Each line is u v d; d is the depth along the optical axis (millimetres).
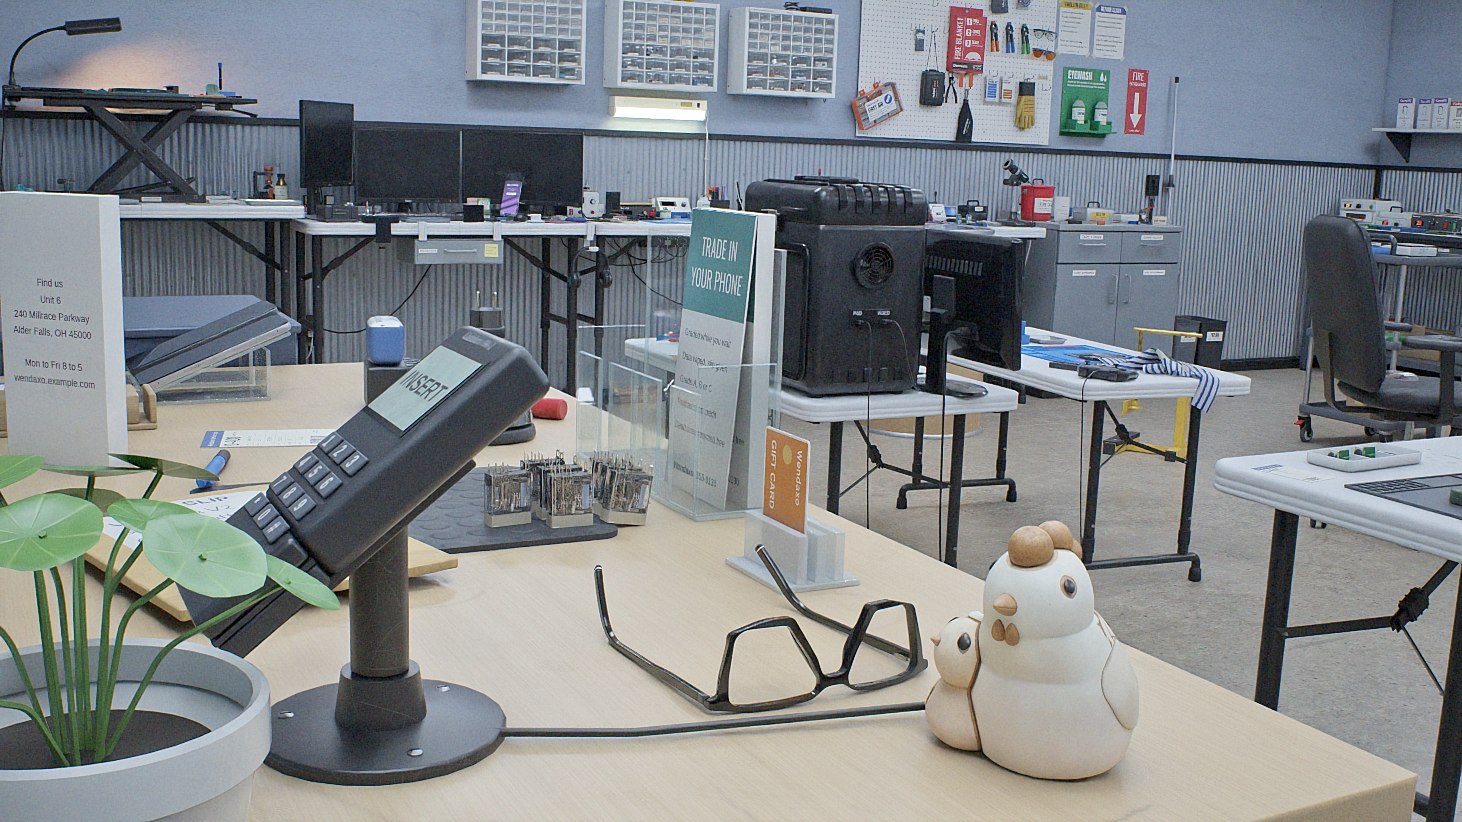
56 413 1112
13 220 1096
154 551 392
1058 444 6322
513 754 623
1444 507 2069
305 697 659
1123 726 610
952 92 7518
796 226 3514
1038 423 6810
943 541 4660
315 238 5655
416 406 605
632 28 6493
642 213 6647
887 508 5070
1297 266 8916
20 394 1120
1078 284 7418
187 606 572
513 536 954
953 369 6311
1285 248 8848
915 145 7449
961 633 634
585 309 6781
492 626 788
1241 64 8444
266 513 599
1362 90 8956
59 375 1105
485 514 979
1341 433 6830
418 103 6272
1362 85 8948
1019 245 3474
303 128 5522
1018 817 580
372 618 617
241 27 5880
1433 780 2050
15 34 5497
